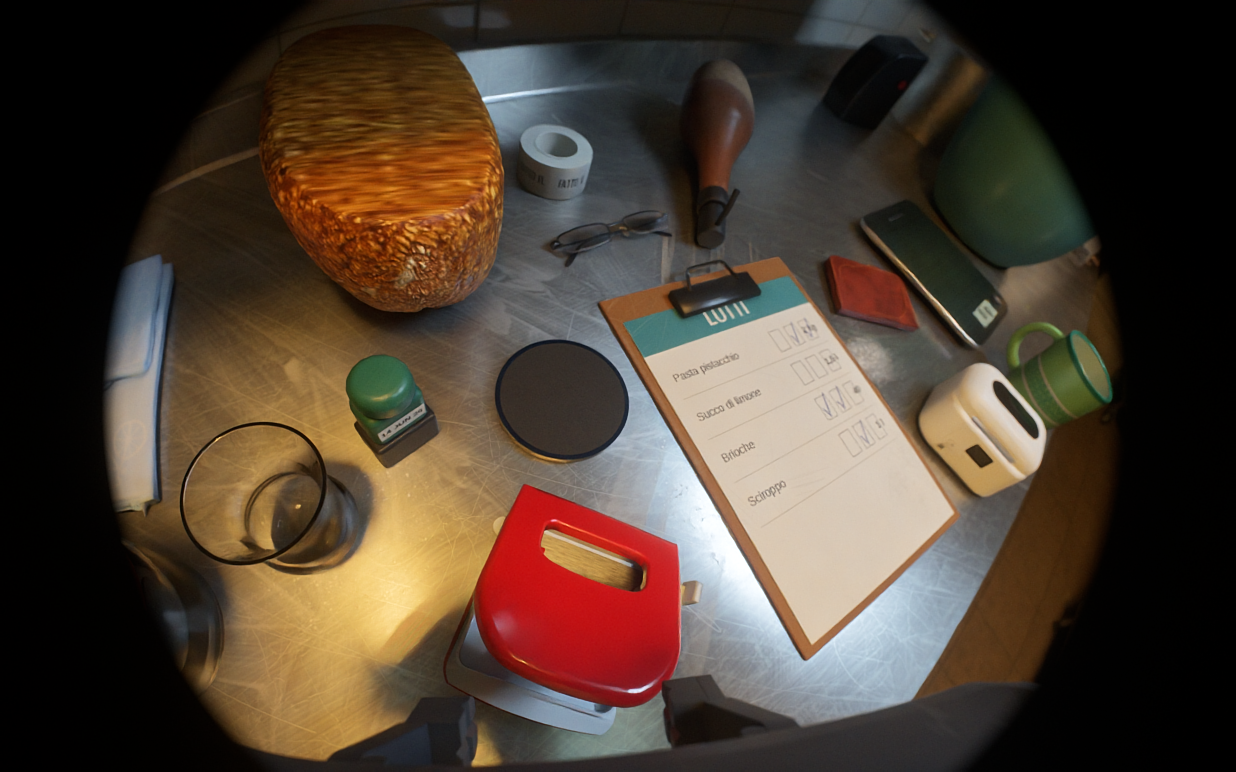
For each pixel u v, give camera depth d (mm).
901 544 351
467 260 259
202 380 267
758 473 344
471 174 243
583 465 315
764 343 408
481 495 287
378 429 234
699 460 337
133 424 231
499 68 448
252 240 322
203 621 211
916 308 515
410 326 327
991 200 549
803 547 326
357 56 269
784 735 78
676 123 552
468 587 261
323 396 287
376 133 237
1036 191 489
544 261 389
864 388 419
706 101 456
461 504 281
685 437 343
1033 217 516
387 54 279
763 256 473
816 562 323
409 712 224
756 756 72
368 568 250
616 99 543
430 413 272
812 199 557
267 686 208
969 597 352
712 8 562
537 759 229
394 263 229
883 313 471
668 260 431
